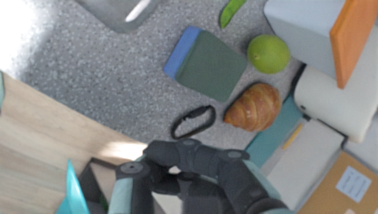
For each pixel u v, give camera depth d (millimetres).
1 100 720
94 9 186
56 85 201
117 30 210
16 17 147
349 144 945
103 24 202
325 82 406
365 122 342
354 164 882
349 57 273
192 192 181
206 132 371
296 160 1080
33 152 1093
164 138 323
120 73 238
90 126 1259
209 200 81
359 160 869
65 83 206
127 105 262
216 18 276
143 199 133
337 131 427
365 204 768
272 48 286
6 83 853
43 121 1064
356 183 838
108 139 1376
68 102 217
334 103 388
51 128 1110
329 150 998
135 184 145
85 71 214
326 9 240
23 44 163
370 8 265
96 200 1420
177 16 244
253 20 314
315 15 248
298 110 539
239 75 301
